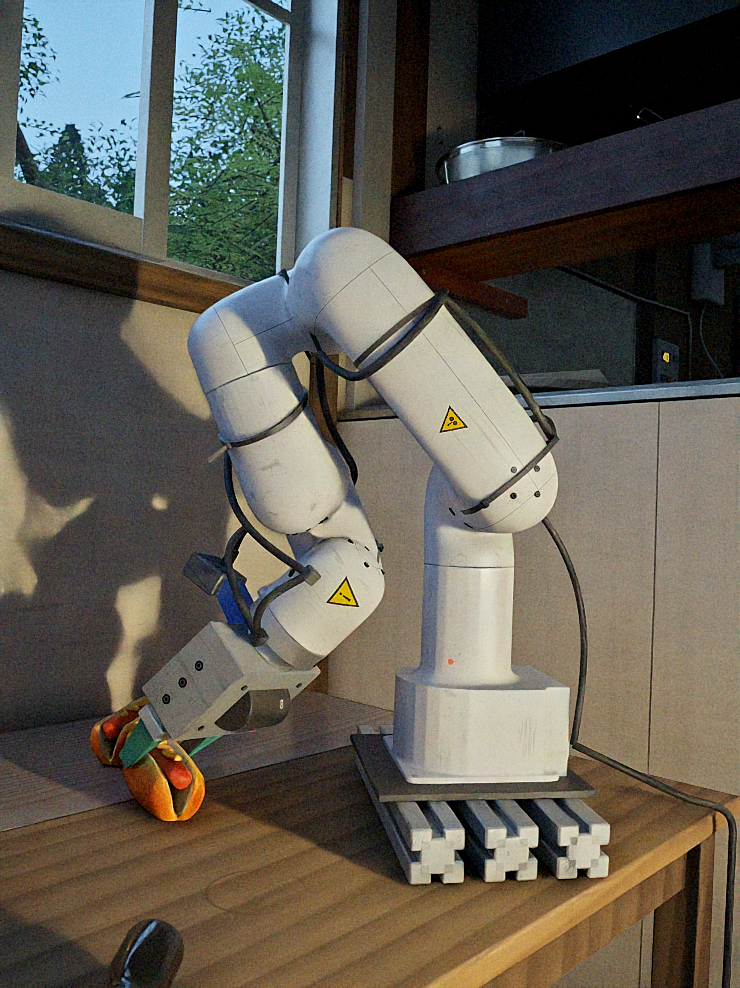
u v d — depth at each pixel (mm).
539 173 1233
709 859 802
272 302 697
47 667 1014
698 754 934
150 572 1116
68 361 1029
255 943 512
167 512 1134
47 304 1008
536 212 1234
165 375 1129
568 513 1057
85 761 856
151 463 1115
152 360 1114
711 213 1194
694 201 1151
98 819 704
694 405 952
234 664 684
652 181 1112
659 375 2161
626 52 1424
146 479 1110
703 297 2321
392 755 750
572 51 1476
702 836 749
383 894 585
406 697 723
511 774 696
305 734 991
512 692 698
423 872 600
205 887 586
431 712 703
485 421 619
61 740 927
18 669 988
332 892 586
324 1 1372
